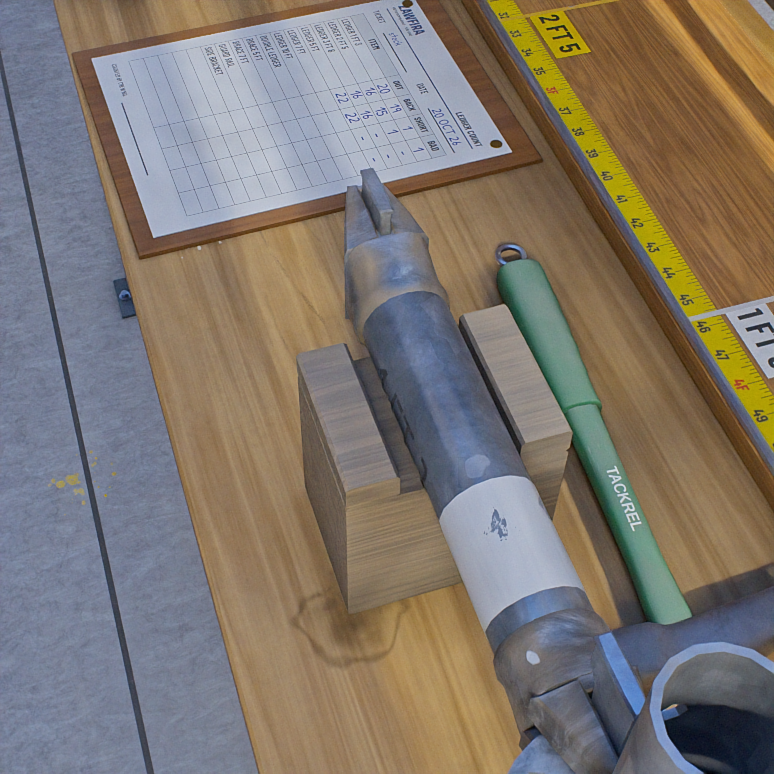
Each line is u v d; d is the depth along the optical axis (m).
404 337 0.608
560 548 0.541
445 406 0.580
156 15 1.031
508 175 0.915
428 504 0.620
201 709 1.486
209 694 1.499
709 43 0.985
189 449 0.754
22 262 1.944
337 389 0.623
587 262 0.861
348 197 0.653
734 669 0.383
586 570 0.707
